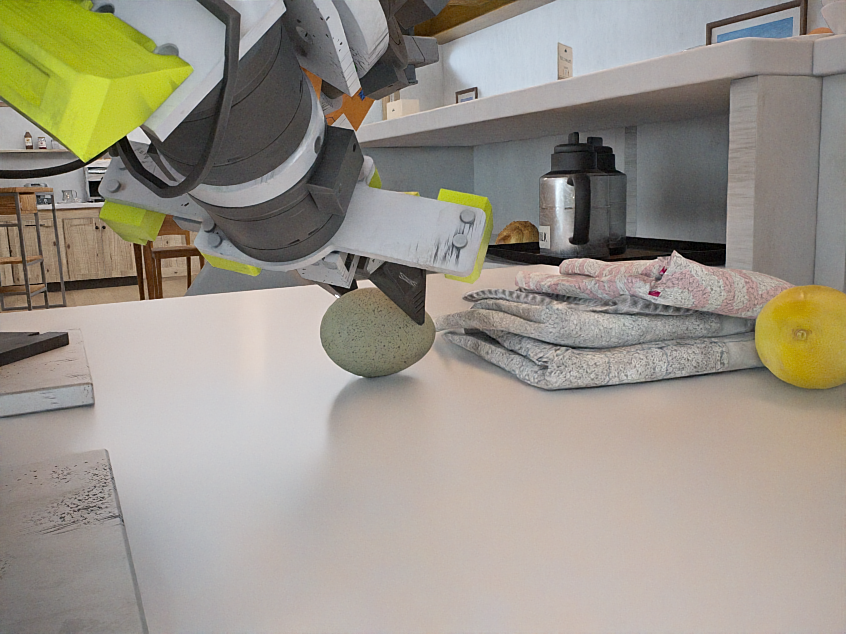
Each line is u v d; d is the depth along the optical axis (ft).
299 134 0.840
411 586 0.818
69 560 0.799
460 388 1.597
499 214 7.216
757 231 2.950
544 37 25.517
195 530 0.975
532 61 26.268
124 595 0.725
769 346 1.441
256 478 1.143
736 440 1.224
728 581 0.803
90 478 1.030
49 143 26.396
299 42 0.849
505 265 4.581
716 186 4.850
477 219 1.016
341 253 1.064
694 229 5.053
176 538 0.954
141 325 2.522
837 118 2.942
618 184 4.659
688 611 0.751
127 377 1.809
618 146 5.633
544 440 1.259
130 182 1.100
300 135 0.843
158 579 0.854
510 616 0.755
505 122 4.702
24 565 0.792
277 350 2.046
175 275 28.616
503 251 4.540
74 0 0.699
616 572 0.831
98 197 25.251
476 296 2.045
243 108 0.742
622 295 1.648
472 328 2.055
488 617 0.754
